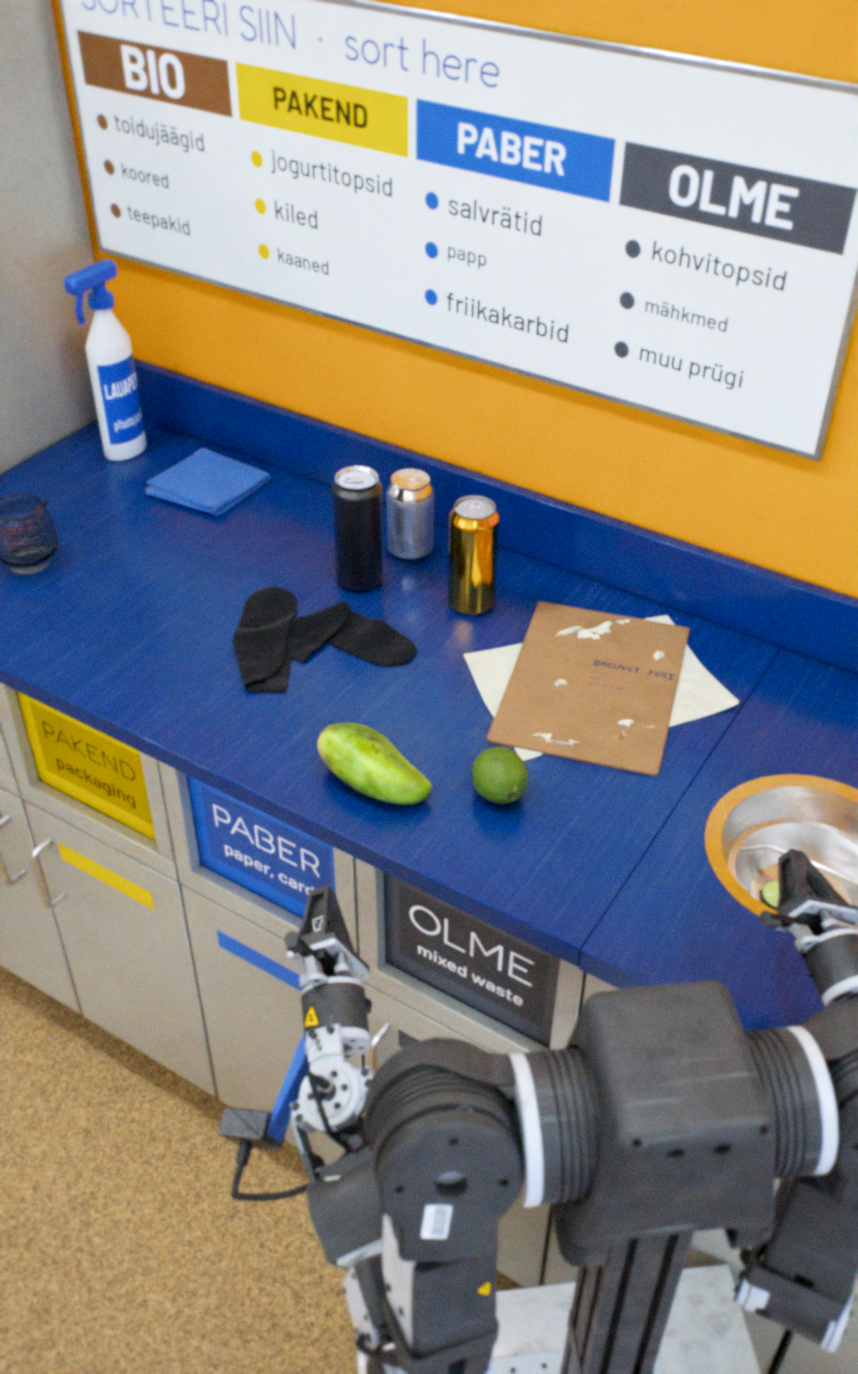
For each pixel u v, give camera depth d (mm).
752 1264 941
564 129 1459
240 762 1483
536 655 1645
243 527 1870
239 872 1646
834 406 1475
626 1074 806
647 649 1661
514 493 1777
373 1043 1595
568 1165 808
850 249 1362
